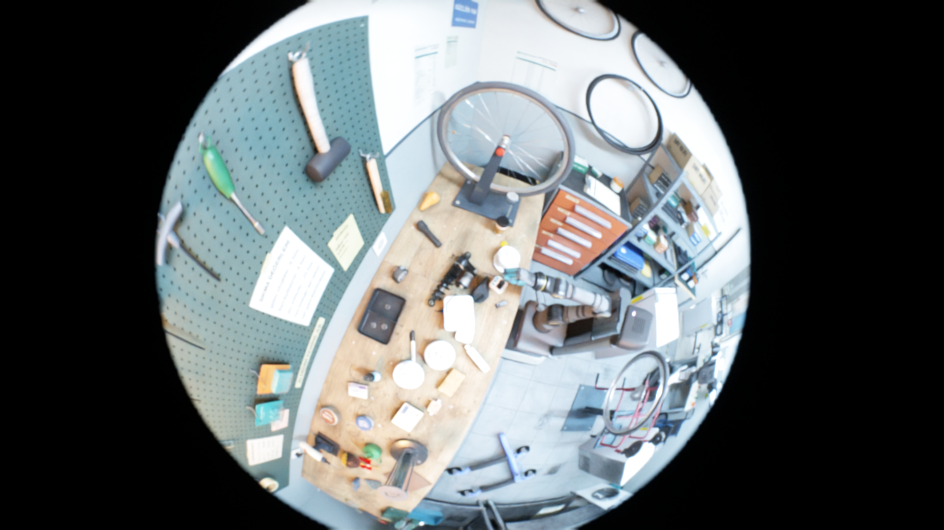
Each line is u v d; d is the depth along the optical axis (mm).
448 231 1090
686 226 831
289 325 450
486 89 606
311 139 325
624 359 1600
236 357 229
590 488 669
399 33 310
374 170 556
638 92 529
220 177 121
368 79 359
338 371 767
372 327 867
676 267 1138
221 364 166
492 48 809
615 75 490
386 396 745
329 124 349
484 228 1109
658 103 459
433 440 666
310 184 391
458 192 1189
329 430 617
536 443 1271
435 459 616
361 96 382
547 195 1436
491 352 855
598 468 698
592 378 1542
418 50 447
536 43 647
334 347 787
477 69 998
